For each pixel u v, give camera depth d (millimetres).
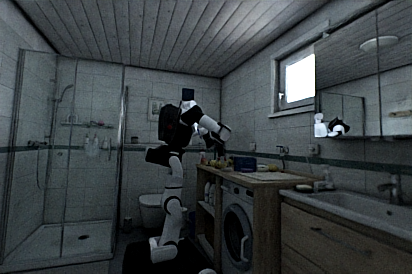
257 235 1249
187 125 1651
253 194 1274
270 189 1300
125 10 1742
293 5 1614
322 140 1533
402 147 1076
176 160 1639
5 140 1713
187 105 1773
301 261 1104
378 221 772
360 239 831
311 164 1615
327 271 959
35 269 1758
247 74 2628
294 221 1166
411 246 696
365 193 1233
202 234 2350
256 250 1240
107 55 2670
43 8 1751
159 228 2679
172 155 1659
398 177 1016
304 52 1811
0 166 1668
